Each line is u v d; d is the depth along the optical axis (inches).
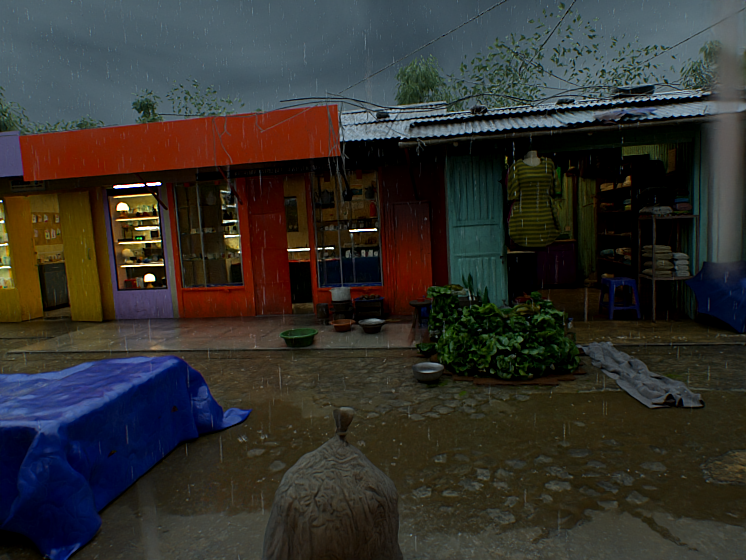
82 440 84.85
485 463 97.25
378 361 173.17
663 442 101.95
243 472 99.31
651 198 202.79
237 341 214.49
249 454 106.77
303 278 315.69
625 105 207.52
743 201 214.93
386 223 257.06
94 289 283.91
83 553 75.96
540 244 184.87
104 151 249.46
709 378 136.86
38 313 314.16
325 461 64.30
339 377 157.31
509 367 142.49
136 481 98.06
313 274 267.44
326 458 64.66
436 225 253.68
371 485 62.62
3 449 78.94
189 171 273.54
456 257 217.26
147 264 286.71
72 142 251.93
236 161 238.25
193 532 79.86
